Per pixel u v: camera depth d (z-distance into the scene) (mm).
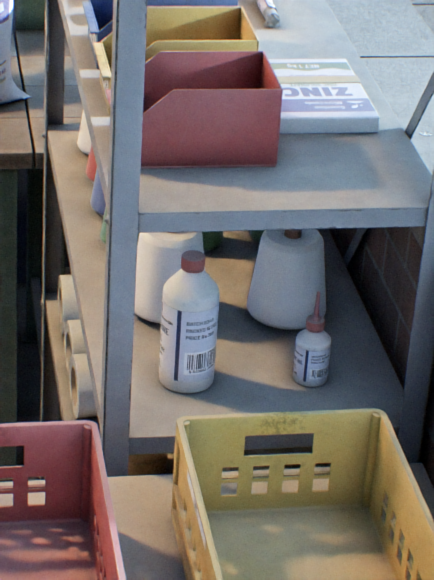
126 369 2556
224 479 2487
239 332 2913
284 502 2523
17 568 2375
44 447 2408
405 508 2349
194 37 2834
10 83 3889
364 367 2839
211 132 2549
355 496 2539
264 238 2884
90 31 2852
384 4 3487
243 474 2487
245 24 2789
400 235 2843
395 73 3171
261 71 2672
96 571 2375
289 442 2675
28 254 4542
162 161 2559
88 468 2425
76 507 2467
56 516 2470
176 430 2421
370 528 2502
